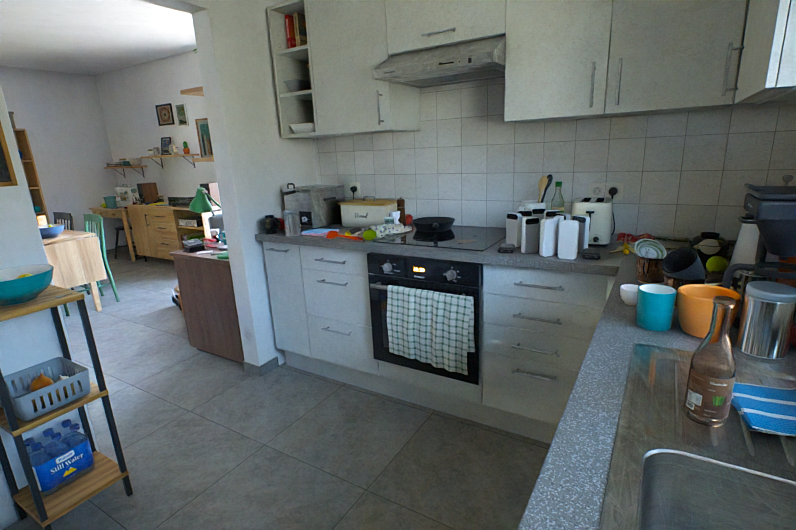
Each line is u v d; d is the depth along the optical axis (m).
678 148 1.901
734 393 0.767
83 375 1.644
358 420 2.261
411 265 2.046
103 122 6.421
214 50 2.263
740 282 1.166
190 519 1.691
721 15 1.480
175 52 5.140
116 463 1.846
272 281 2.658
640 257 1.364
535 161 2.228
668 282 1.170
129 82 5.873
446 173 2.502
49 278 1.555
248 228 2.565
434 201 2.586
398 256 2.083
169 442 2.157
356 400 2.443
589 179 2.117
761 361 0.881
